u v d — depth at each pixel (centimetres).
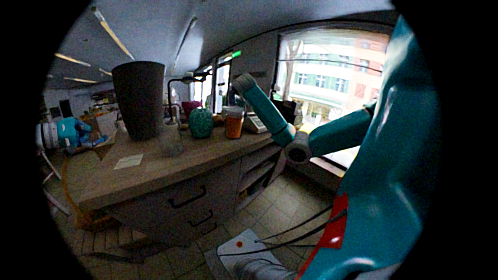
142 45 96.3
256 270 12.8
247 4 52.4
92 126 79.1
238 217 78.0
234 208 62.5
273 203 94.9
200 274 26.2
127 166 14.8
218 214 48.6
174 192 21.9
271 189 114.5
